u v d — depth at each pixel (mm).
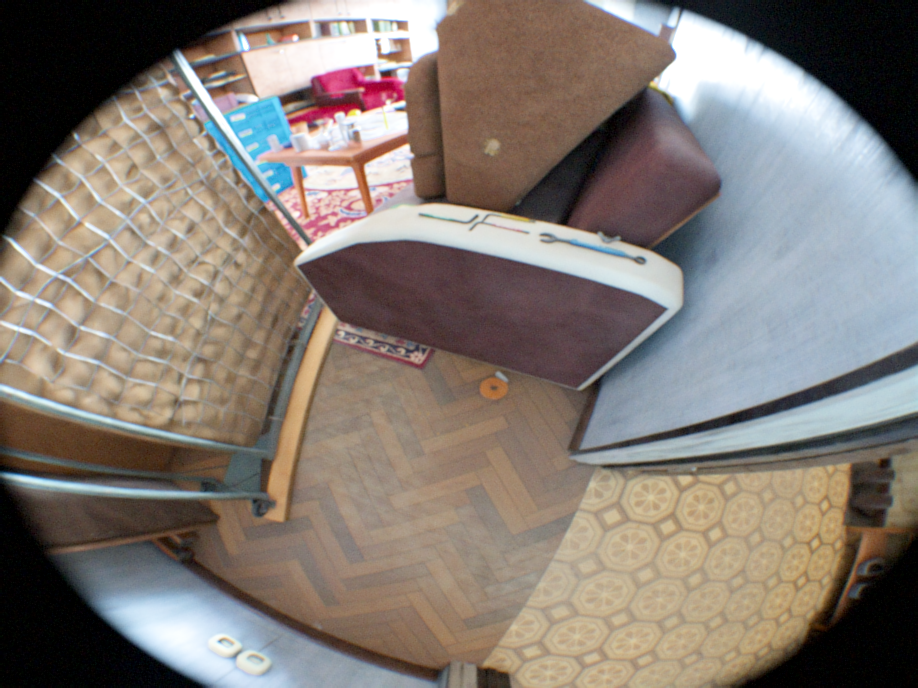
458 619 619
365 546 734
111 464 568
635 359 712
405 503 803
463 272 547
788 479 782
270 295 841
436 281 604
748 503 757
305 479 826
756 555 653
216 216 573
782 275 259
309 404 927
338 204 1501
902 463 613
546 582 680
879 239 118
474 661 532
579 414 936
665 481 821
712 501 775
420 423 923
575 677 478
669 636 534
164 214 430
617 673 471
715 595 597
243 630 423
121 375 391
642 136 444
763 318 284
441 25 281
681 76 860
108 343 365
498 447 888
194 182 467
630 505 790
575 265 441
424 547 738
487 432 910
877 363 120
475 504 805
